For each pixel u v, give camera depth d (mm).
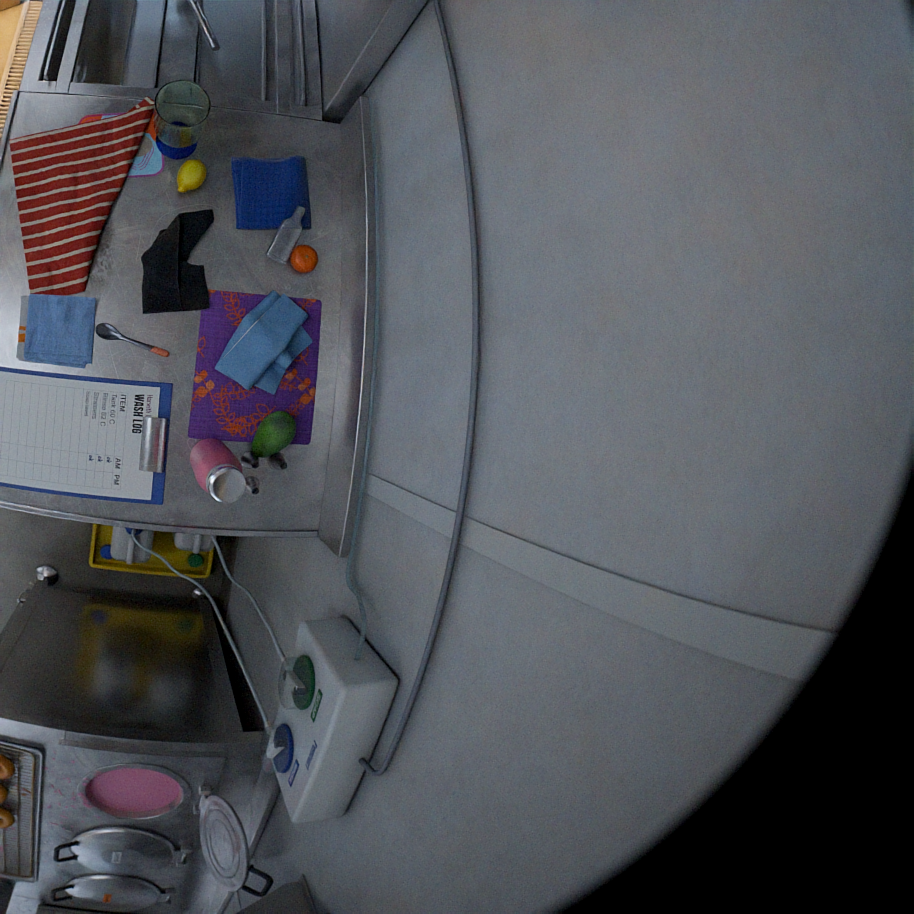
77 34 1055
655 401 213
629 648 142
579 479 269
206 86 1124
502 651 268
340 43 897
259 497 800
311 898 221
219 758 615
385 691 389
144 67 1140
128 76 1134
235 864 358
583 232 322
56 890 420
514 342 404
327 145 975
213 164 966
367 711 381
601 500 237
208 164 966
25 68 1036
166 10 1184
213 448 723
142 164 966
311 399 844
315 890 233
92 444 827
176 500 802
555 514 283
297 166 928
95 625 1177
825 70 74
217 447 728
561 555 255
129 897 424
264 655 904
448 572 388
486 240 479
